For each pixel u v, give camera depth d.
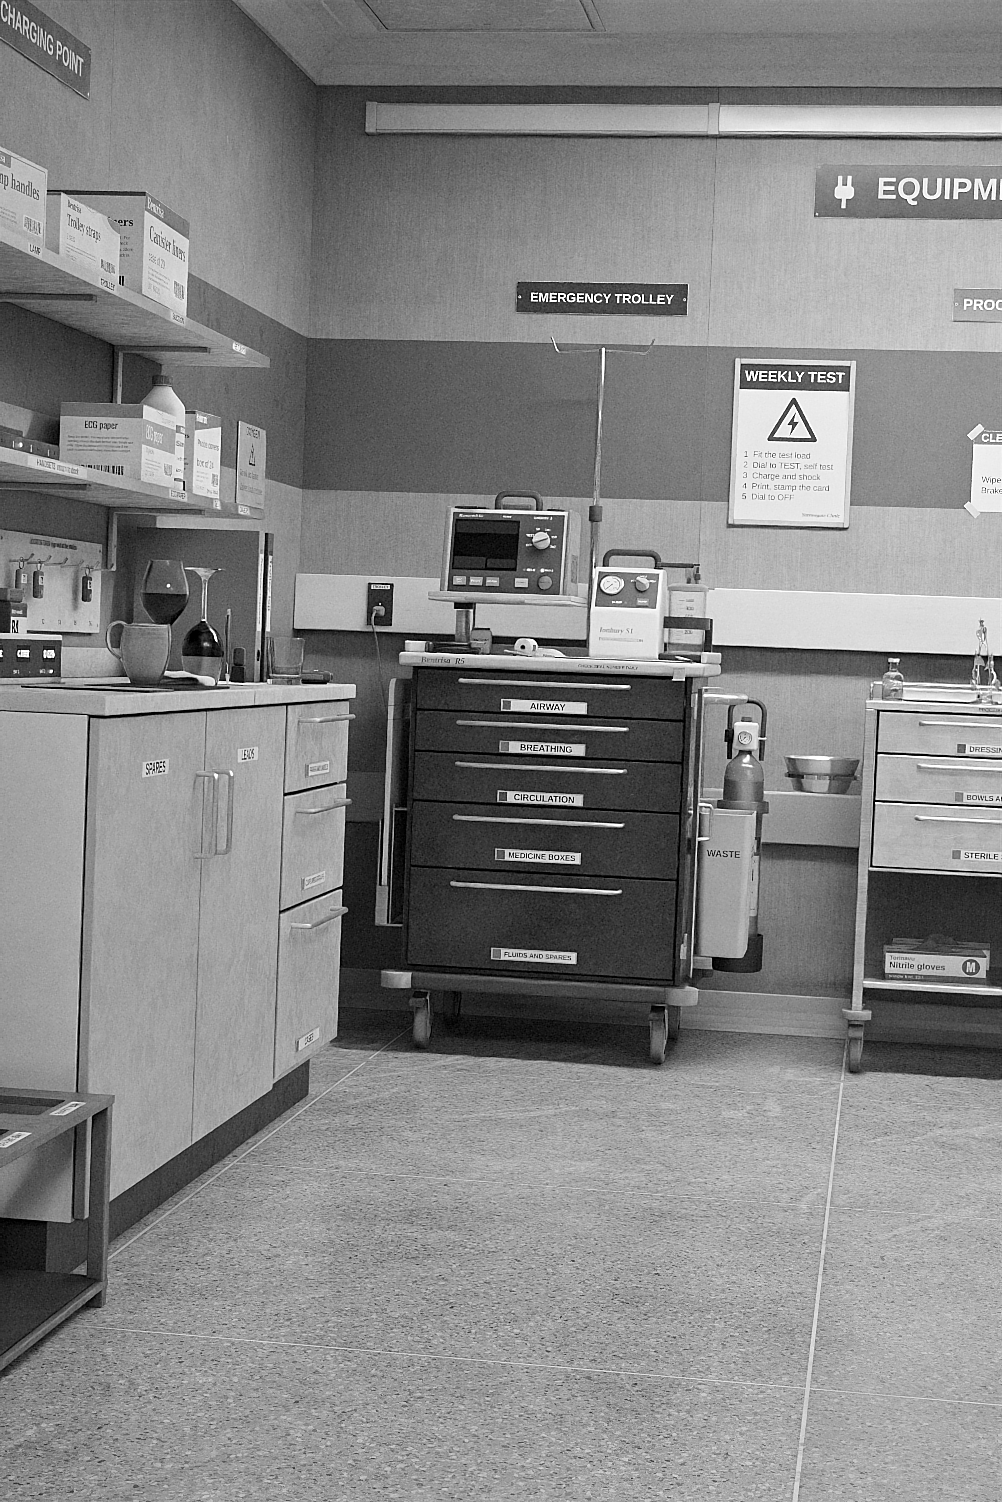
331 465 6.601
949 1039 6.371
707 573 6.451
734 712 6.452
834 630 6.354
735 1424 3.153
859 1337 3.580
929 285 6.335
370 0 6.077
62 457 4.556
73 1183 3.635
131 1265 3.823
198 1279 3.756
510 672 6.315
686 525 6.455
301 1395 3.202
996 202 6.296
